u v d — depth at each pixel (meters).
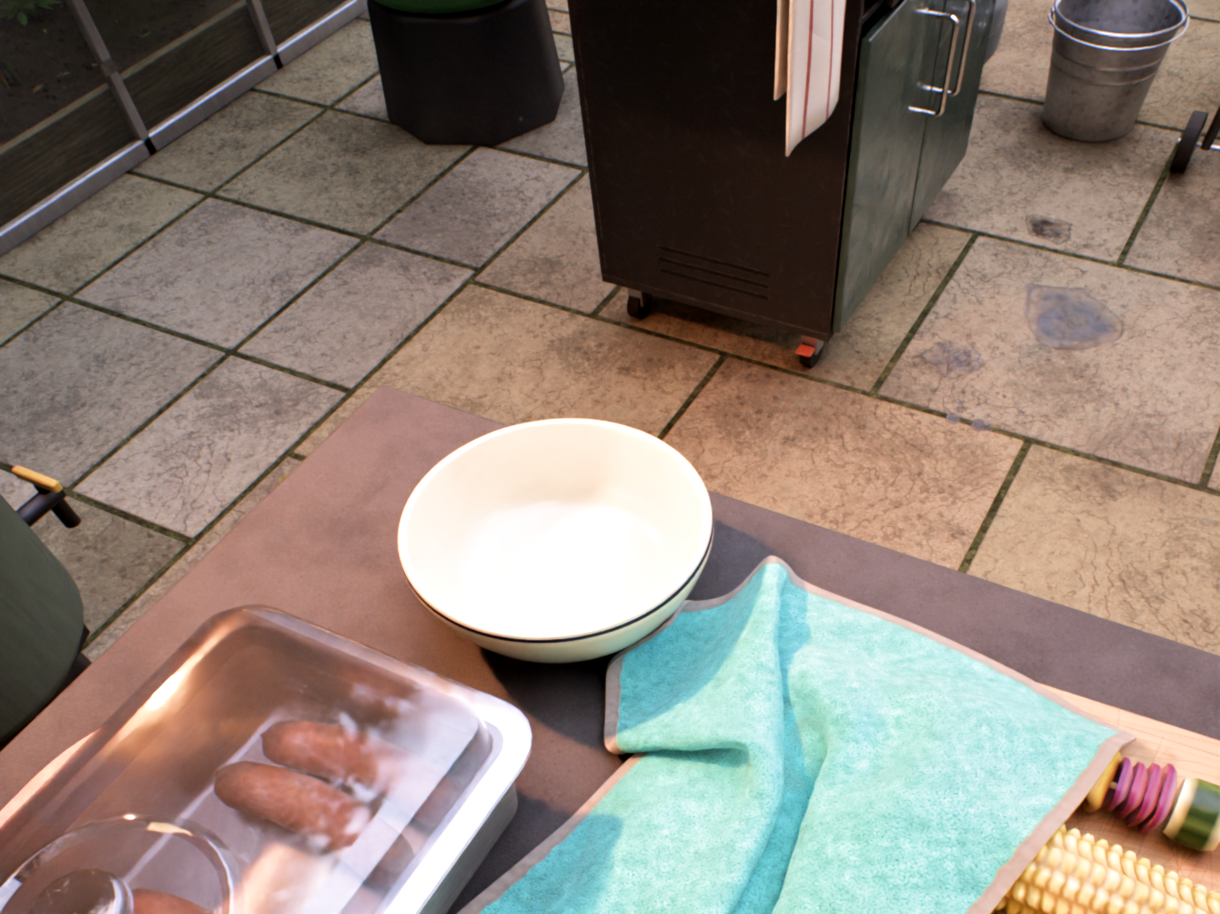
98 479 1.926
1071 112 2.413
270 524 0.623
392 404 0.680
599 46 1.652
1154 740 0.499
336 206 2.416
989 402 1.960
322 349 2.120
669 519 0.581
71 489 1.917
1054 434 1.905
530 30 2.420
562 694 0.545
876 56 1.505
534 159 2.507
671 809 0.471
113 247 2.353
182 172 2.525
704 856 0.451
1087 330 2.065
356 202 2.423
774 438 1.924
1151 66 2.308
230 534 0.619
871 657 0.527
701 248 1.877
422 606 0.583
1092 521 1.782
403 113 2.556
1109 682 0.538
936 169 2.047
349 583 0.594
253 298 2.227
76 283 2.280
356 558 0.605
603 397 2.005
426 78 2.428
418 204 2.411
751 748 0.464
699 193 1.787
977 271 2.190
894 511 1.810
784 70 1.268
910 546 1.764
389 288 2.230
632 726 0.516
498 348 2.101
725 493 1.849
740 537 0.604
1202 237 2.230
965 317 2.105
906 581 0.581
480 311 2.172
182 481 1.915
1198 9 2.814
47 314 2.224
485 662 0.559
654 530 0.588
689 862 0.453
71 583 1.240
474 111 2.480
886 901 0.414
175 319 2.195
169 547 1.823
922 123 1.841
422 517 0.554
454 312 2.174
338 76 2.771
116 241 2.366
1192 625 1.649
